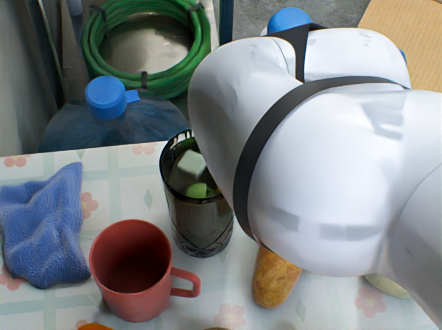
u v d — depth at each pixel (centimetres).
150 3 174.0
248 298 78.3
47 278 77.8
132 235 75.3
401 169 29.7
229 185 35.2
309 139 30.3
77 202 82.7
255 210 32.1
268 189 30.9
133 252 78.4
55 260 78.0
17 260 78.0
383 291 76.6
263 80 34.3
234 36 200.3
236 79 35.5
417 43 199.2
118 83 112.7
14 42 128.6
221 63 37.8
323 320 77.2
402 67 40.1
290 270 74.8
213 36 175.5
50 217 80.7
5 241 79.8
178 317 77.1
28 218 80.4
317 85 32.6
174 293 75.9
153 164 86.5
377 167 29.6
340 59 38.8
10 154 116.2
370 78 35.1
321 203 29.4
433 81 192.9
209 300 78.1
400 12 204.6
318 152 29.8
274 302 75.3
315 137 30.2
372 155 29.6
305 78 38.5
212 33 176.0
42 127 149.6
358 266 31.2
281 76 34.6
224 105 35.6
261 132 31.6
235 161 33.8
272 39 40.3
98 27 168.6
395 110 31.3
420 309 78.0
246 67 36.0
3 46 118.9
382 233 30.0
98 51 168.7
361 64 38.8
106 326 73.3
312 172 29.7
